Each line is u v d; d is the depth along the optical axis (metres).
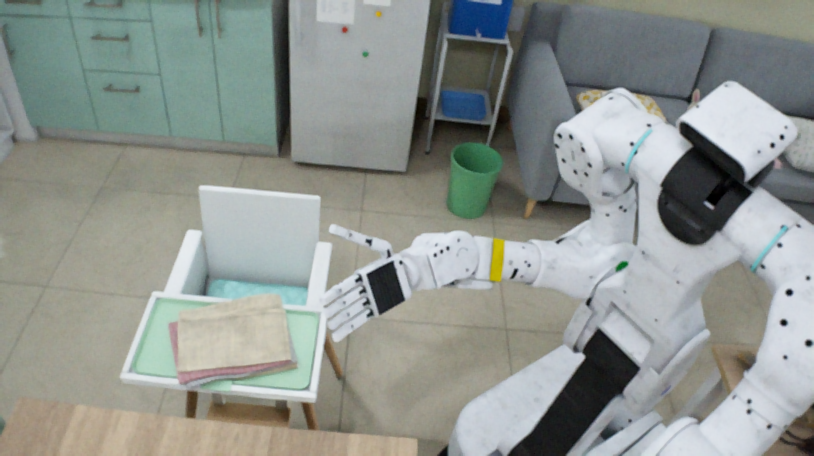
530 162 2.550
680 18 2.858
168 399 1.919
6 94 2.606
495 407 1.605
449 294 2.379
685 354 0.991
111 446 1.048
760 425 0.733
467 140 3.160
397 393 2.033
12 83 2.565
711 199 0.911
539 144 2.441
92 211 2.504
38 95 2.610
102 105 2.649
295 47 2.400
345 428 1.918
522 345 2.232
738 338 2.353
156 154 2.824
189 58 2.481
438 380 2.087
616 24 2.658
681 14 2.843
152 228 2.470
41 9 2.314
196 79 2.552
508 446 1.426
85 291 2.196
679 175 0.836
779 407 0.724
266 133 2.748
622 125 0.919
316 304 1.361
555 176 2.511
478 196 2.608
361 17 2.304
